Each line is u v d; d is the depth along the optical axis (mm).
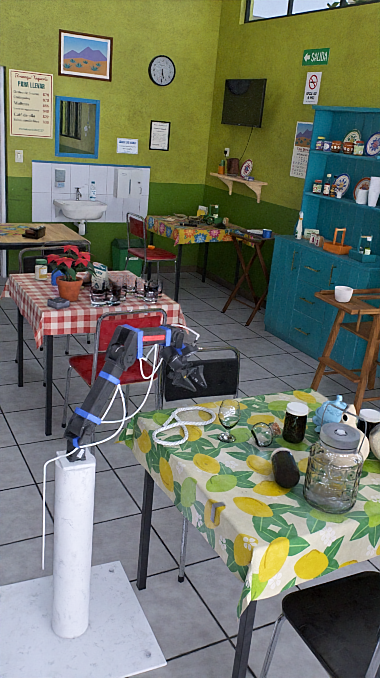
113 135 6565
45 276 3794
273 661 2181
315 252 4906
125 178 6645
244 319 5932
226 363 2719
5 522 2763
